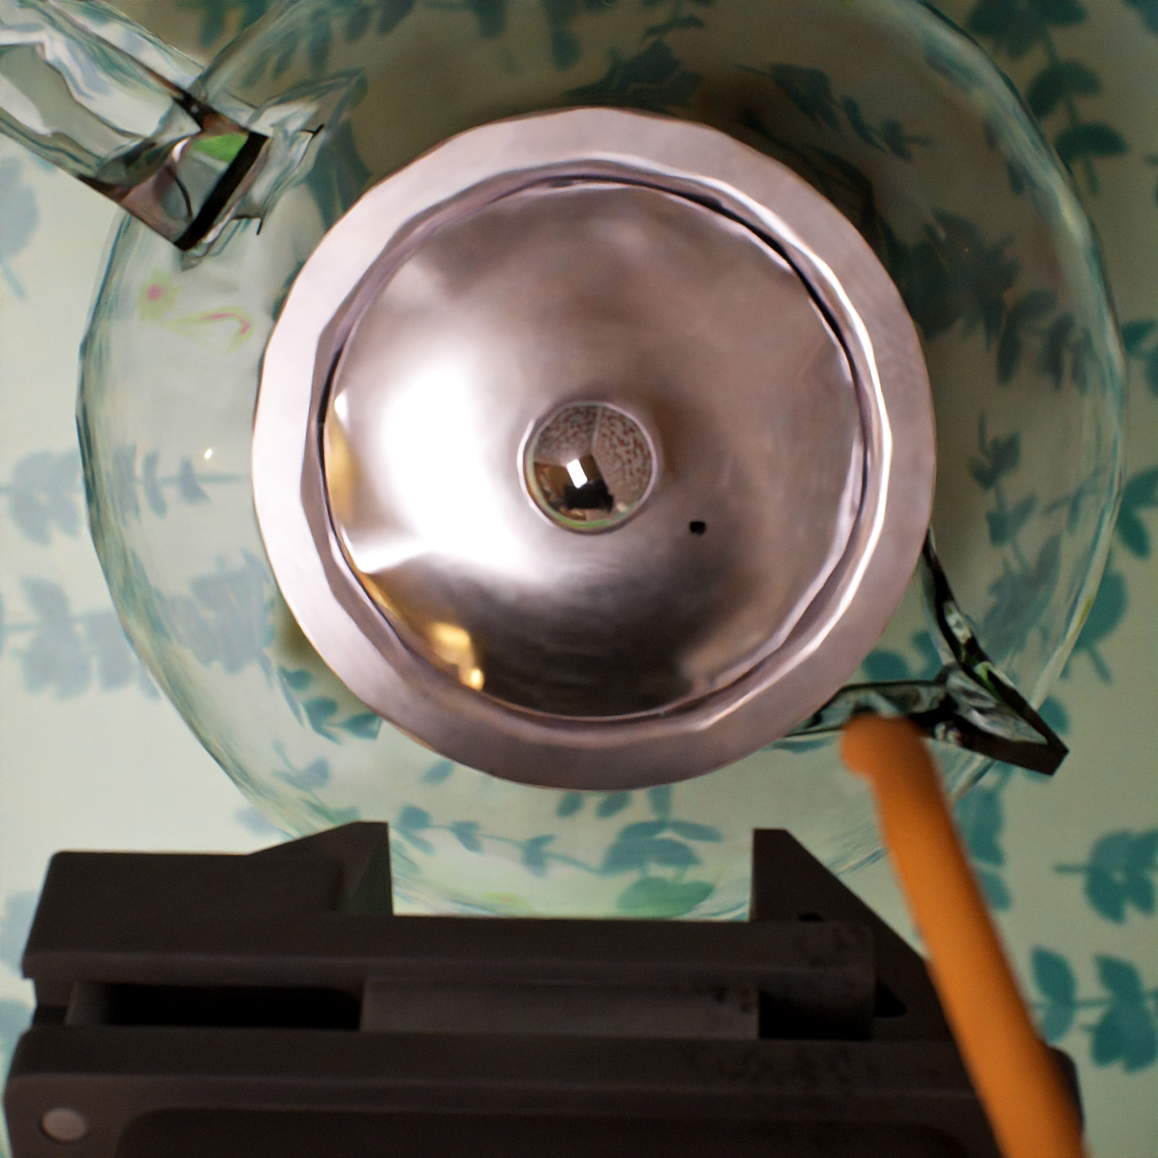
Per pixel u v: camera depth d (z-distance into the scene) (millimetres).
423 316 369
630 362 366
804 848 343
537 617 372
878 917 332
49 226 504
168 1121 276
